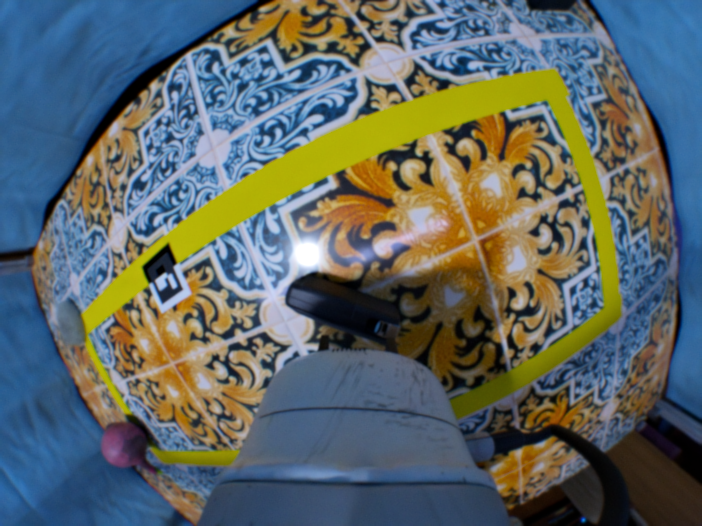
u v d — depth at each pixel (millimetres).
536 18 118
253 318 177
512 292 161
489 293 162
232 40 143
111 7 64
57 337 220
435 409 58
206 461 216
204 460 216
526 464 188
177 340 187
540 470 190
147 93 154
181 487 242
